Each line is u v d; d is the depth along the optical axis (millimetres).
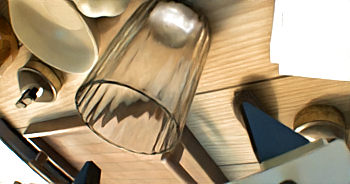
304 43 206
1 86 400
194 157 338
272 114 290
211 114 314
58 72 330
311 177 78
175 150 311
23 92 328
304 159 83
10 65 356
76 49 279
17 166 515
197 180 406
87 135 403
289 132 118
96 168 162
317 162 81
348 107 256
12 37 306
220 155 362
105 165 453
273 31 216
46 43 275
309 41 204
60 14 265
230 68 265
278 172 84
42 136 452
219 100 296
